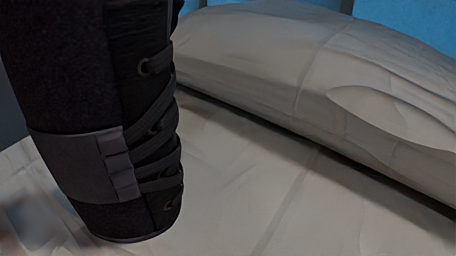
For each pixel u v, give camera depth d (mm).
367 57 226
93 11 78
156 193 152
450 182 149
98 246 167
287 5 415
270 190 221
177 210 182
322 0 668
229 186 225
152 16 94
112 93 100
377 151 194
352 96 202
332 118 215
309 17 357
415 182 177
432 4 460
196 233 184
